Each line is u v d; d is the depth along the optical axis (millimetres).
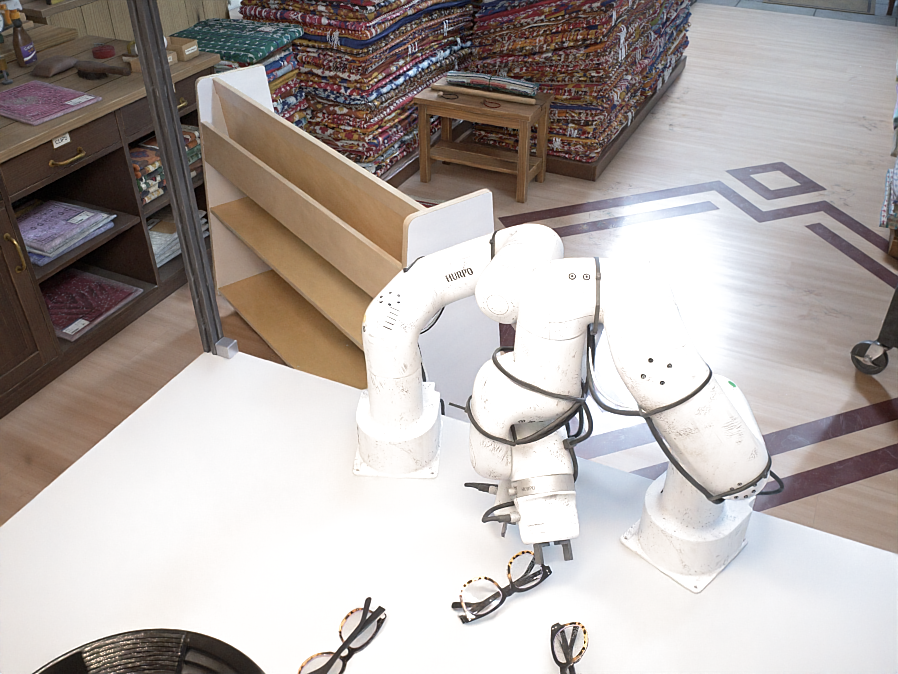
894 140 3881
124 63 2880
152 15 1160
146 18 1147
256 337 2897
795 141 4281
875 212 3630
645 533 1102
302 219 2226
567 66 3688
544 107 3587
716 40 5752
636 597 1065
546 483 985
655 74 4556
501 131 3988
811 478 2318
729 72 5186
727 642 1009
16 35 2810
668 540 1062
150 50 1172
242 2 3513
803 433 2470
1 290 2398
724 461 856
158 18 1167
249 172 2431
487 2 3717
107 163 2761
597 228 3520
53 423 2536
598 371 2724
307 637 1022
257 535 1155
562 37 3611
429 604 1060
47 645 1011
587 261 885
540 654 1000
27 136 2344
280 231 2657
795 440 2446
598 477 1241
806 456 2391
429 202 3723
